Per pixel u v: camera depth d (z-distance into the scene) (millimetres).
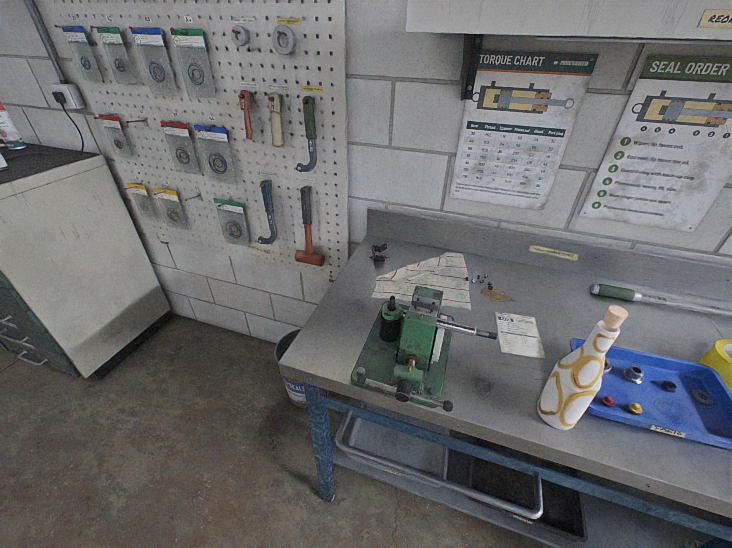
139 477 1377
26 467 1400
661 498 1145
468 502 1125
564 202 1032
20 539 1205
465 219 1167
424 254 1172
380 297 977
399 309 779
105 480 1366
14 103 1569
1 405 1625
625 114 862
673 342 855
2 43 1395
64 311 1501
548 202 1047
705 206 916
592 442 642
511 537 1235
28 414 1590
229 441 1503
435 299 764
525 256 1119
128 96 1283
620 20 583
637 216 983
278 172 1254
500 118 958
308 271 1491
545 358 805
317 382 773
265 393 1703
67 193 1419
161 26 1089
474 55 896
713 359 762
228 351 1919
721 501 569
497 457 782
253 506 1301
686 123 834
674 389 725
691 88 796
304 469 1413
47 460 1424
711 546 758
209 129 1215
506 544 1218
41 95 1486
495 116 959
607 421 678
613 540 1048
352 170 1202
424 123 1036
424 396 650
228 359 1873
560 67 853
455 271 1090
